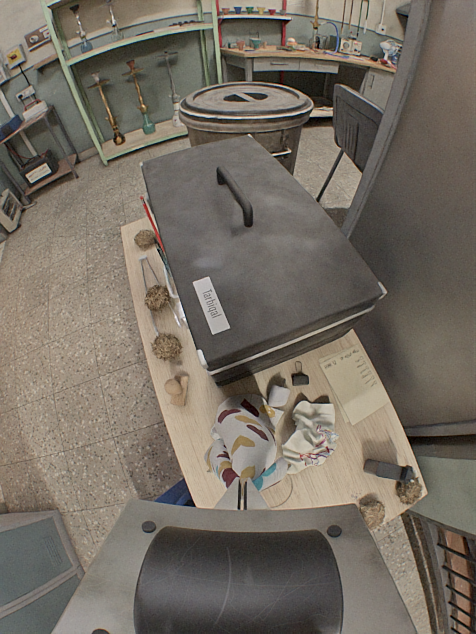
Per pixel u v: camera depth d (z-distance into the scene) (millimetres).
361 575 52
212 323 332
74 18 604
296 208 415
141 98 1479
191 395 493
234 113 623
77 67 1072
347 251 373
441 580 330
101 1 555
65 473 891
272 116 619
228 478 177
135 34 1006
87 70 1146
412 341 421
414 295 379
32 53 705
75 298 1252
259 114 623
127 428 979
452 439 376
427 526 431
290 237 387
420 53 128
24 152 1511
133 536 72
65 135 1587
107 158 1749
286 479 421
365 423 452
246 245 383
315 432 430
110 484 881
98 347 1131
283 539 59
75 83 1205
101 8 626
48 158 1520
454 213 239
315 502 399
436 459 355
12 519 594
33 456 914
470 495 259
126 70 1311
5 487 830
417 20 82
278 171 464
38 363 1108
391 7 773
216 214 415
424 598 524
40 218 1601
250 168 471
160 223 414
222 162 485
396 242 375
